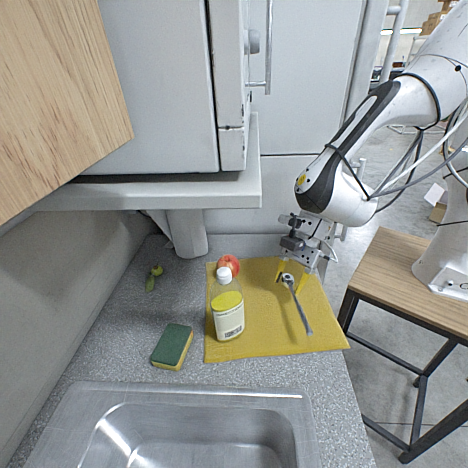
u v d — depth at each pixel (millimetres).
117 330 626
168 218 769
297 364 540
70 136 145
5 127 107
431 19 4401
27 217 439
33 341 473
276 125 740
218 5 204
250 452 554
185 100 247
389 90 403
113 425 496
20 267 447
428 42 401
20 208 114
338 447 424
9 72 109
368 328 1613
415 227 2514
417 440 976
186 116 255
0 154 105
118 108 196
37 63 123
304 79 668
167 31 215
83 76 156
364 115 423
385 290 754
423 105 401
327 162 452
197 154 278
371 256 882
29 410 464
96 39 169
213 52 223
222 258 715
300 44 625
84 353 579
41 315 491
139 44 222
